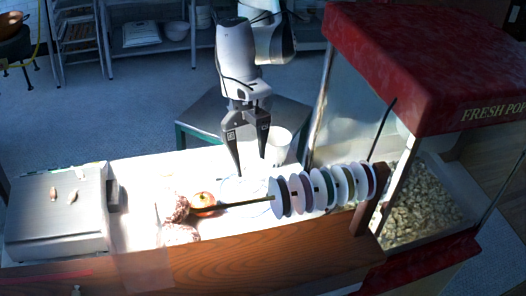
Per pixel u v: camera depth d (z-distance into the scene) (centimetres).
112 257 76.8
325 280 80.8
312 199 69.6
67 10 286.6
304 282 78.4
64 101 290.4
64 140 256.2
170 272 76.4
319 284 89.2
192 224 106.2
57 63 334.3
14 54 272.4
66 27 309.7
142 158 123.4
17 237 82.6
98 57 314.9
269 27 93.2
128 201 109.3
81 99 294.4
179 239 90.9
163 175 118.1
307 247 85.1
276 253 83.1
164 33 328.2
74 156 245.7
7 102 282.4
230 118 91.9
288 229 88.4
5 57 267.8
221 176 121.3
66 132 262.8
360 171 74.3
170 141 267.7
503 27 206.6
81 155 247.2
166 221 98.1
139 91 309.4
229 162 126.3
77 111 282.3
